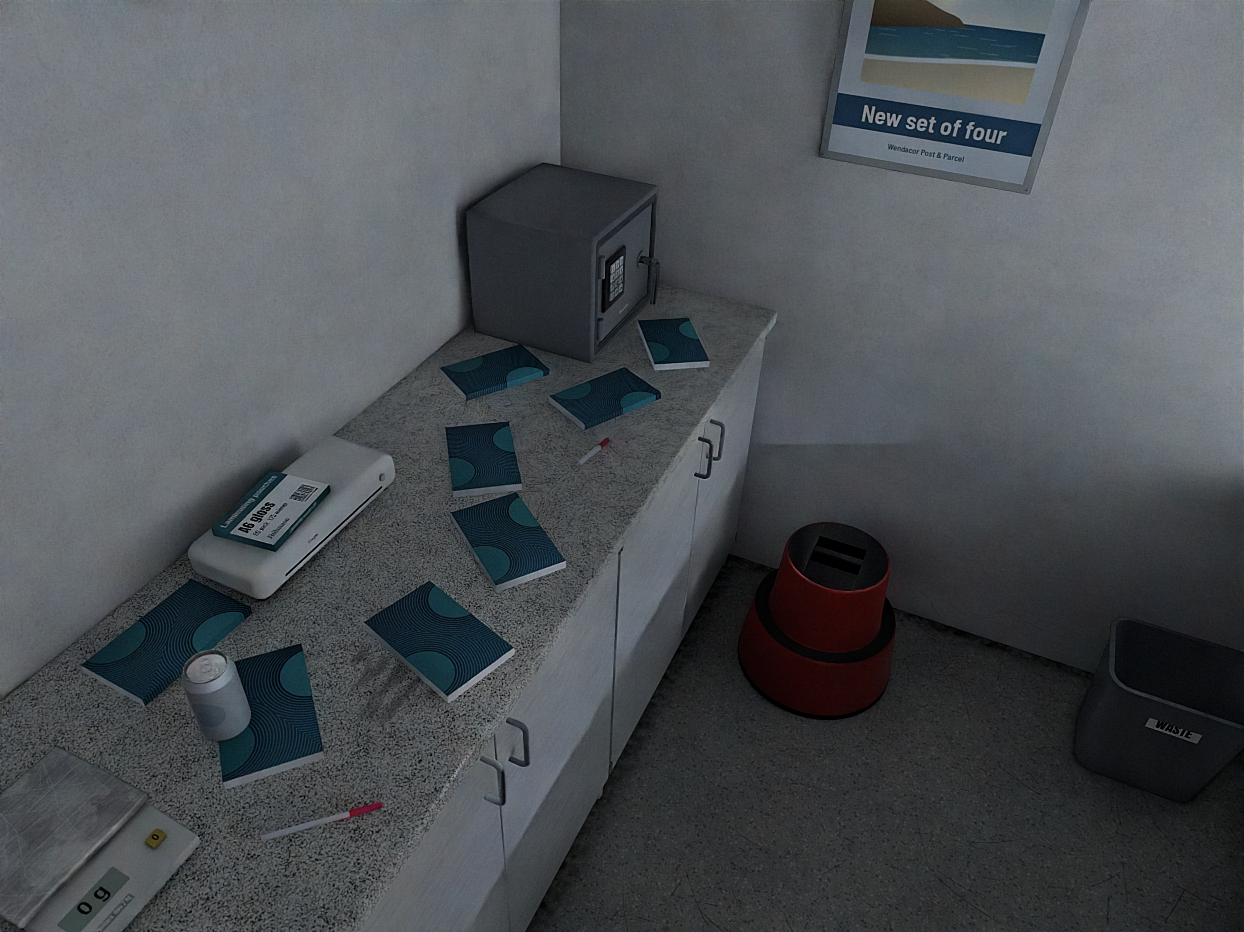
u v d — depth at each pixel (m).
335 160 1.597
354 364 1.813
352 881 1.094
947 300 2.138
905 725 2.389
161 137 1.266
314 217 1.590
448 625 1.400
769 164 2.139
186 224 1.346
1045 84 1.797
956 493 2.415
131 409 1.350
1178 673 2.267
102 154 1.192
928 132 1.936
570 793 1.853
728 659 2.545
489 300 2.069
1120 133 1.805
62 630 1.349
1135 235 1.894
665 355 2.061
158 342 1.360
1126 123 1.792
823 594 2.227
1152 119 1.770
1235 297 1.879
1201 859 2.119
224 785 1.180
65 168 1.152
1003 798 2.228
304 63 1.468
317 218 1.597
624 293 2.116
